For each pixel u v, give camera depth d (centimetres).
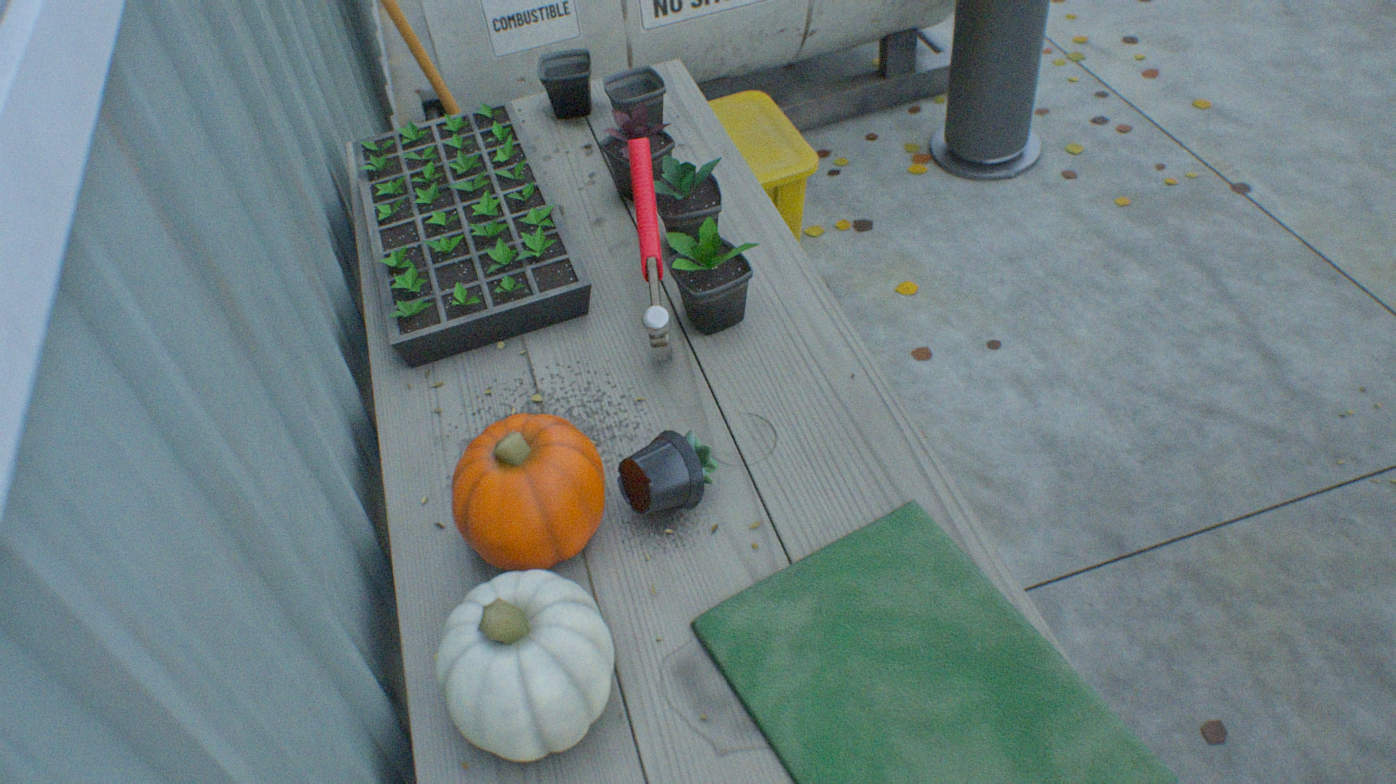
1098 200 278.6
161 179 80.1
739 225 148.0
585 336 135.0
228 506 74.1
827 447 116.8
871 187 294.9
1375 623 184.5
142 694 50.8
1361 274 246.9
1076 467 216.7
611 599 105.9
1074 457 218.6
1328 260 251.9
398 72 380.1
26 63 52.5
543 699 86.1
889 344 249.2
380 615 114.9
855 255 274.4
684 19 268.6
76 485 53.6
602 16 261.2
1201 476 211.4
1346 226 259.5
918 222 281.1
